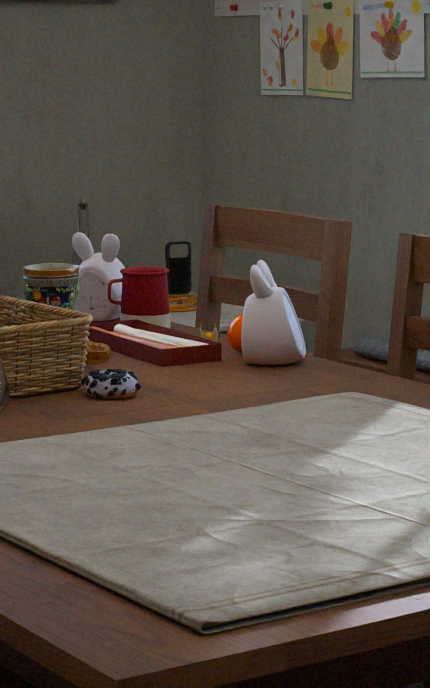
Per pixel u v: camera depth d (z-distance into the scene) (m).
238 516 1.935
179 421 2.411
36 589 1.713
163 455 2.215
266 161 5.504
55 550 1.796
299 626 1.604
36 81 5.432
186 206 5.789
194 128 5.764
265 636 1.577
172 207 5.761
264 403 2.570
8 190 5.433
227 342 3.074
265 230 3.391
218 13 5.631
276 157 5.458
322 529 1.882
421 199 4.911
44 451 2.232
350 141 5.147
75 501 1.999
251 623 1.605
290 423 2.389
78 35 5.487
